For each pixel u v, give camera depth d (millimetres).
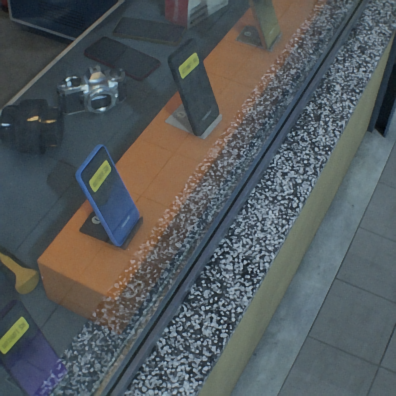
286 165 1323
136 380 1015
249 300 1122
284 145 1359
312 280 1780
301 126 1398
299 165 1325
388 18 1690
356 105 1478
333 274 1795
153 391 1004
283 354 1633
